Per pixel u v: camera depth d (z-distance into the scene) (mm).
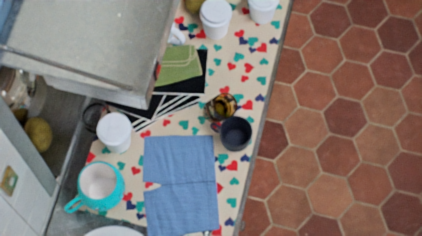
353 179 3055
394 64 3228
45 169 1971
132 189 2119
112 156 2154
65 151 2096
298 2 3340
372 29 3289
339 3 3336
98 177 2111
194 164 2139
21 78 2058
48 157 2091
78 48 1478
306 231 2984
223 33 2252
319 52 3254
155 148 2157
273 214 3010
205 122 2185
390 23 3296
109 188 2115
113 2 1512
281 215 3008
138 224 2085
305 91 3192
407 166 3070
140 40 1482
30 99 2081
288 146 3109
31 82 2080
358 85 3197
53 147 2101
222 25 2182
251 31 2285
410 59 3235
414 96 3176
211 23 2182
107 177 2113
